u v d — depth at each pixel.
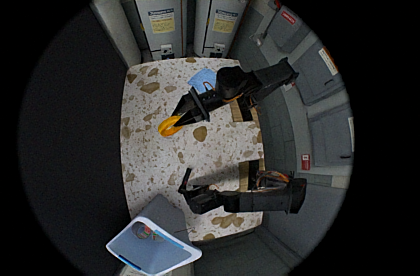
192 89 0.304
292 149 0.820
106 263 0.208
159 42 1.169
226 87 0.219
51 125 0.179
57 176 0.186
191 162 0.638
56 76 0.161
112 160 0.542
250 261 0.731
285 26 0.317
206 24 0.871
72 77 0.239
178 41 1.228
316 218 0.372
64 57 0.163
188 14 1.091
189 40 1.731
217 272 0.706
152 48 1.318
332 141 0.299
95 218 0.302
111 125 0.559
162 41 1.152
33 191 0.078
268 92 0.409
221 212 0.598
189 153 0.645
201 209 0.321
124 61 0.637
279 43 0.496
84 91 0.325
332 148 0.299
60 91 0.198
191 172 0.631
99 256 0.203
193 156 0.642
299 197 0.190
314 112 0.490
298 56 0.451
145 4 0.535
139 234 0.452
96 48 0.323
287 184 0.291
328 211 0.262
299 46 0.378
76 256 0.105
